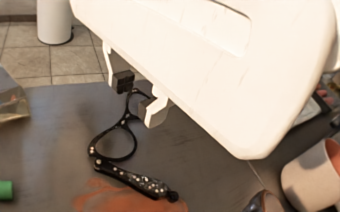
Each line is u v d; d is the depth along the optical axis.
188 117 0.254
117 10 0.108
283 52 0.052
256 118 0.067
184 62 0.084
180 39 0.081
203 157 0.219
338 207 0.215
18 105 0.162
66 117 0.187
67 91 0.209
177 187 0.182
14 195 0.122
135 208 0.154
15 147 0.146
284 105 0.058
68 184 0.146
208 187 0.194
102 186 0.157
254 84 0.063
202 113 0.086
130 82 0.169
